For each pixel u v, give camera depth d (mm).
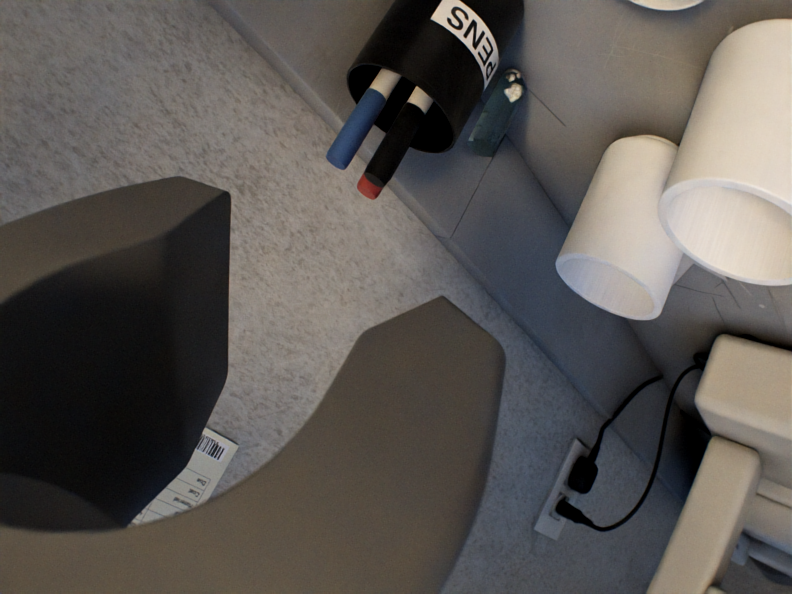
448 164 417
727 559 485
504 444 562
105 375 96
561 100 375
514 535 609
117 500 117
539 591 677
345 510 61
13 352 73
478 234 451
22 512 62
